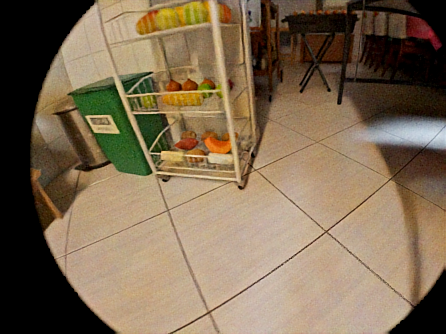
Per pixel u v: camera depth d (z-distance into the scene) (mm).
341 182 800
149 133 907
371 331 366
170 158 809
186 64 851
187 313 445
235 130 997
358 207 683
